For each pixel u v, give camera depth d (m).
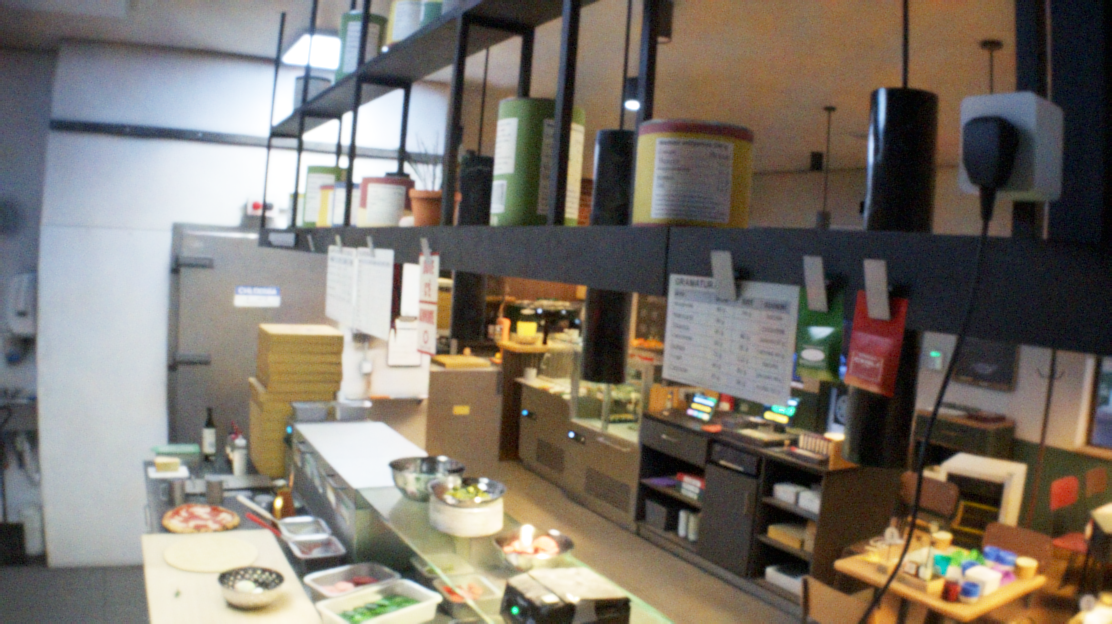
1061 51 0.696
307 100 3.022
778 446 4.721
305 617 2.024
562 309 9.786
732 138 0.999
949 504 4.033
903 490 4.305
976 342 6.044
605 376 1.643
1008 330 0.585
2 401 3.998
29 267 4.078
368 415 4.895
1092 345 0.520
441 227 1.588
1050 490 4.401
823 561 4.273
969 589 2.762
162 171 4.111
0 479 3.812
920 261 0.661
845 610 2.738
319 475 2.800
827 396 7.445
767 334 0.823
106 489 4.084
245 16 3.485
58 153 3.789
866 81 3.954
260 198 4.368
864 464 1.051
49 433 3.891
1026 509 5.561
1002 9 2.566
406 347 4.975
